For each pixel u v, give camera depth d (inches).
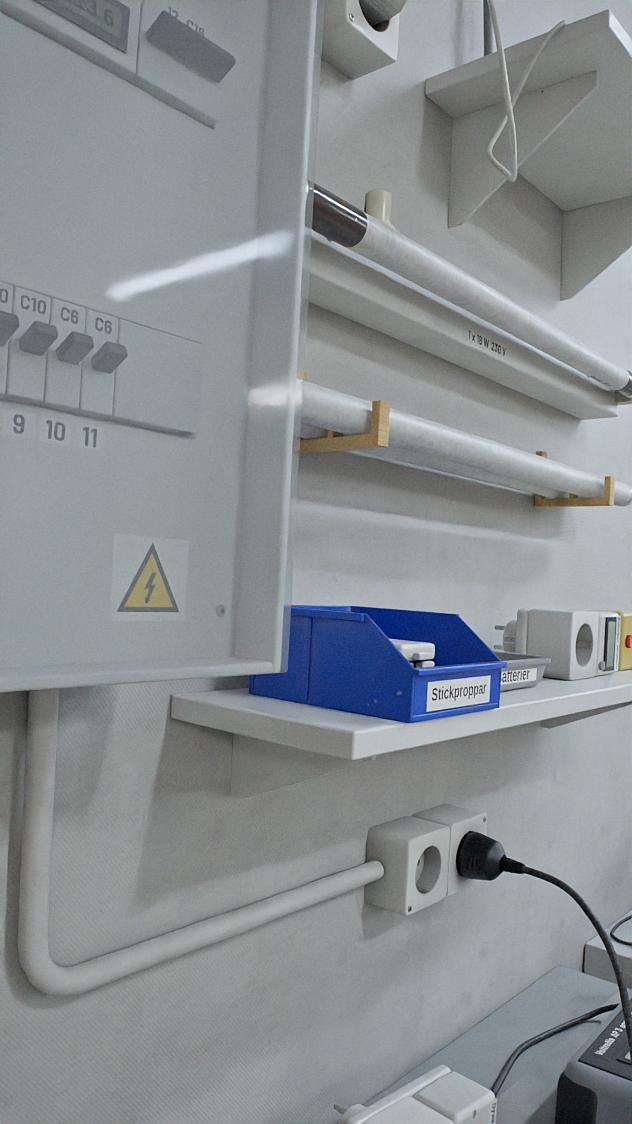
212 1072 22.87
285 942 25.00
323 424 21.57
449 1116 23.79
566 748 39.54
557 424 37.77
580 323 39.38
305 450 23.84
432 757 30.76
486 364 30.73
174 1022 21.80
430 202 29.65
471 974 33.51
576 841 40.83
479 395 32.52
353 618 19.90
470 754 32.81
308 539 25.25
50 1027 18.98
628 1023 24.60
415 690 19.01
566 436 38.51
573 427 39.06
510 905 35.82
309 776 21.28
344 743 17.71
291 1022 25.31
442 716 19.90
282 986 24.95
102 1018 20.07
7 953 18.14
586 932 42.25
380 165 27.40
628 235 35.70
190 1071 22.26
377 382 27.59
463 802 32.54
